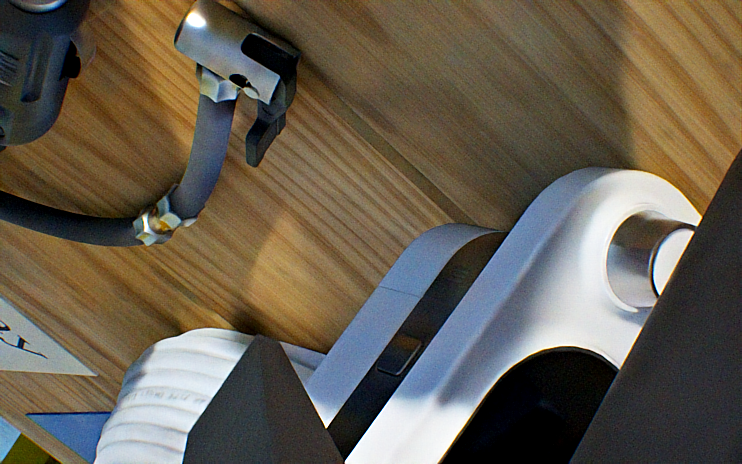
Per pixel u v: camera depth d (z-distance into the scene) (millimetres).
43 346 664
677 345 222
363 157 386
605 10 291
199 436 110
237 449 103
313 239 440
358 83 358
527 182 356
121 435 515
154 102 421
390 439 297
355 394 336
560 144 336
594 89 313
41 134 427
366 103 364
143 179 467
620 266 307
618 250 308
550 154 341
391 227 409
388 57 343
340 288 458
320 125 384
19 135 421
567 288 310
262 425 101
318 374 348
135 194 480
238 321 523
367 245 425
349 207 412
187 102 411
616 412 224
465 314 307
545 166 346
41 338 655
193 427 112
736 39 279
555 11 299
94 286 570
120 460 513
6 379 749
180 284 527
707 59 288
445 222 391
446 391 299
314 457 99
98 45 410
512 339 305
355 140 381
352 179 398
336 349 350
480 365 301
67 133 468
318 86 372
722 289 223
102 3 390
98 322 602
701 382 213
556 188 316
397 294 349
